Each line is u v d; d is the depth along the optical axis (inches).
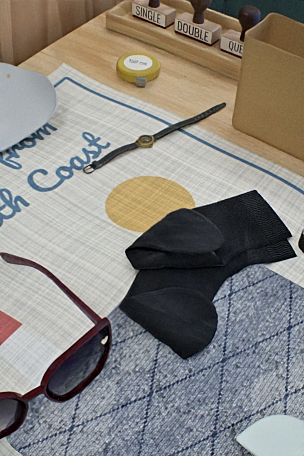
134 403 17.86
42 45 32.47
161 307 19.58
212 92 28.31
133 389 18.17
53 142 25.55
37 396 17.85
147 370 18.62
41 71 29.03
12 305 20.18
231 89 28.54
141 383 18.32
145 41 30.84
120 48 30.55
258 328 19.75
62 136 25.82
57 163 24.66
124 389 18.16
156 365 18.75
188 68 29.55
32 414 17.45
